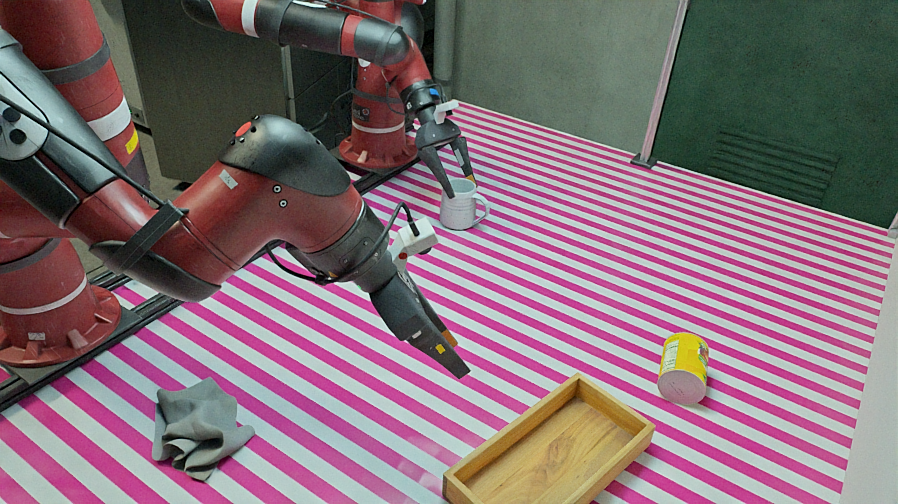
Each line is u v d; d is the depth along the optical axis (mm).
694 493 977
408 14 1596
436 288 1351
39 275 1035
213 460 963
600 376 1166
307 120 2841
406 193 1664
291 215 611
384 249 680
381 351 1192
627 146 2706
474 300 1325
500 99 2964
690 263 1467
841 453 1052
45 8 708
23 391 1063
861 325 1316
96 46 768
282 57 2599
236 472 971
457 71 3032
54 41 730
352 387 1118
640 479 993
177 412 1026
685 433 1070
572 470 987
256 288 1324
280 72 2623
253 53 2609
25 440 1001
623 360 1202
